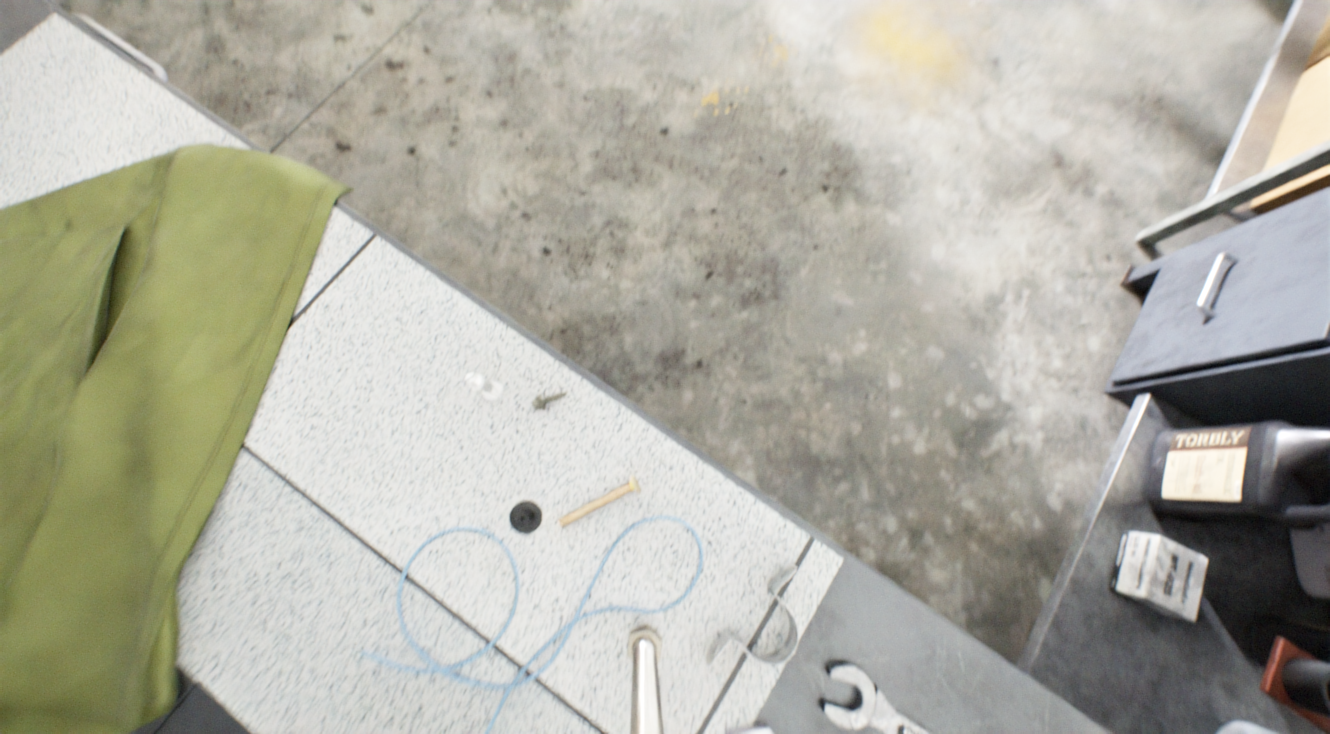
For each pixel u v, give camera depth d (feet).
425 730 1.025
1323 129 3.919
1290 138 4.166
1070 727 1.058
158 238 1.232
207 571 1.091
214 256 1.263
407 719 1.029
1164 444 3.449
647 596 1.100
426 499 1.140
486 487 1.150
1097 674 3.155
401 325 1.244
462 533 1.124
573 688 1.051
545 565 1.111
